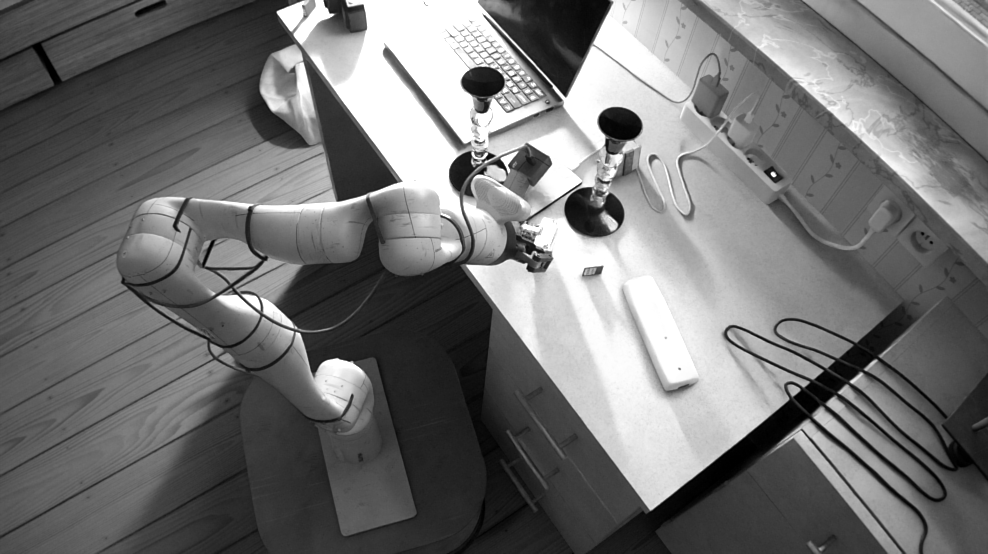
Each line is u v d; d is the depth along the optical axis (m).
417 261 0.743
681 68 1.331
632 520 1.615
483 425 1.721
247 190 2.054
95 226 1.962
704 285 1.101
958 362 0.961
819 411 0.930
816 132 1.115
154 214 0.783
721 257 1.130
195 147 2.132
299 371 0.983
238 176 2.080
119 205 2.005
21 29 1.960
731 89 1.241
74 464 1.600
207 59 2.340
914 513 0.841
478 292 1.915
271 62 2.102
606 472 1.059
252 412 1.401
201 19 2.408
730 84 1.237
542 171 0.906
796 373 0.961
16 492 1.550
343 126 1.731
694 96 1.237
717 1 1.045
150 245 0.758
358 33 1.365
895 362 0.956
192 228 0.805
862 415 0.905
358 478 1.335
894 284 1.114
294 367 0.974
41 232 1.941
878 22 0.963
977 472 0.871
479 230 0.848
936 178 0.883
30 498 1.546
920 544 0.815
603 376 1.011
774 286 1.107
